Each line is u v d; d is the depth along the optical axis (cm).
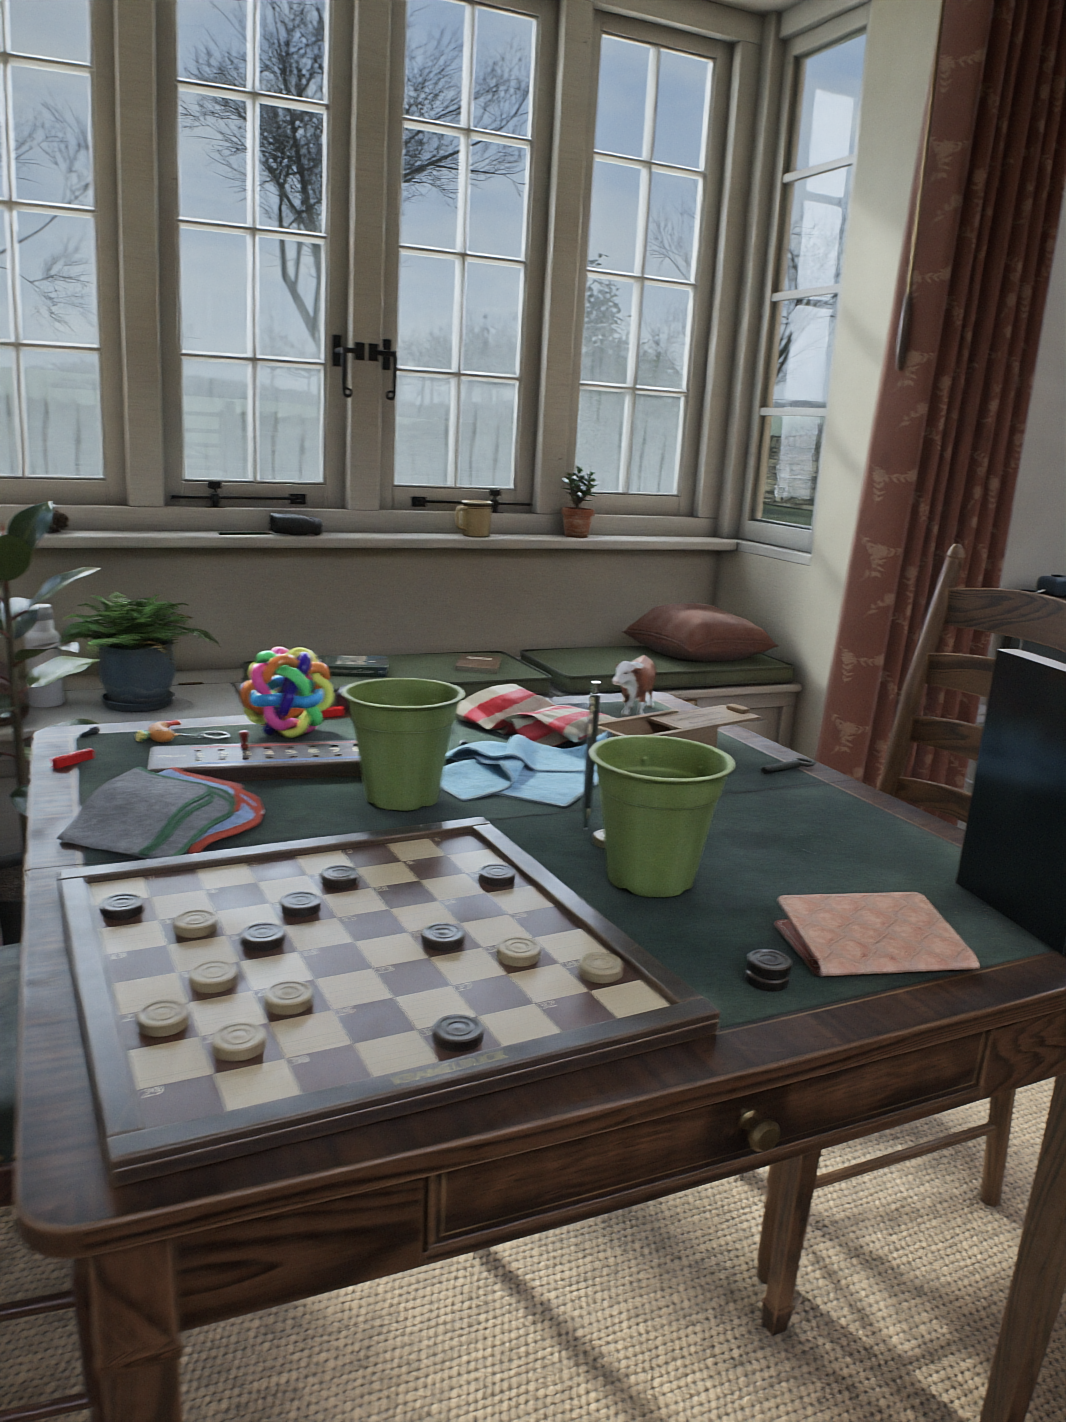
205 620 268.7
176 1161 50.1
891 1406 119.4
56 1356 119.5
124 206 237.6
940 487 231.4
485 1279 135.7
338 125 256.0
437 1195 58.4
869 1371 124.1
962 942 76.1
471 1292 133.4
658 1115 59.5
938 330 217.2
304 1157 52.1
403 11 254.9
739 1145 67.7
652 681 139.4
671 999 66.5
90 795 99.7
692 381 316.2
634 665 135.4
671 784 79.5
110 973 66.0
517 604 304.5
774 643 293.0
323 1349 123.4
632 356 307.5
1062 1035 80.2
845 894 81.2
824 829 101.8
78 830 88.6
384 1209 57.3
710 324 312.4
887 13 247.4
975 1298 136.0
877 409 228.9
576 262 286.4
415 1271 136.3
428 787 100.3
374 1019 62.8
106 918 73.1
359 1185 52.1
